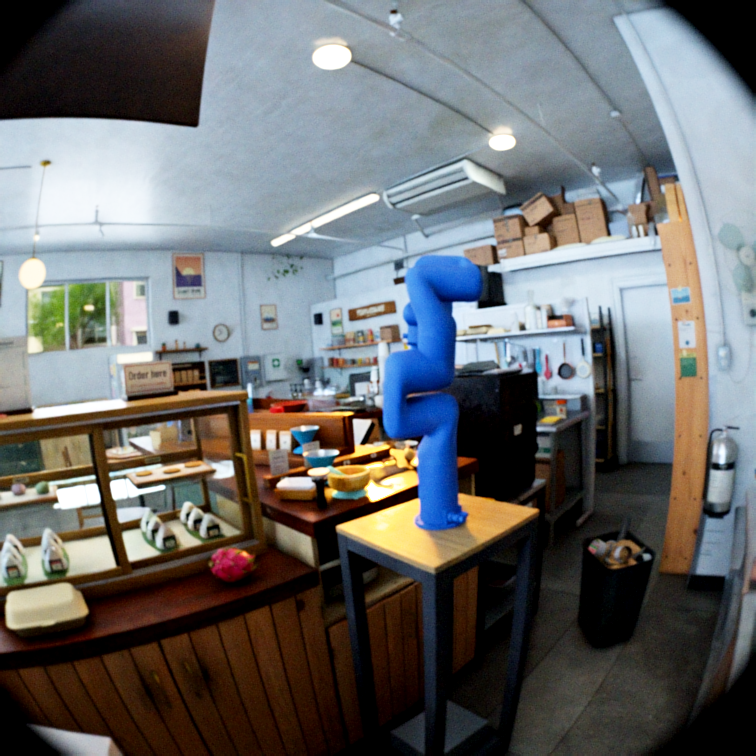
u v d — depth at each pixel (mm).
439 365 951
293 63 2461
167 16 906
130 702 714
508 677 1048
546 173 4700
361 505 1228
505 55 2380
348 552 1051
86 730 607
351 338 7622
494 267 5648
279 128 3438
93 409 960
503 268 5349
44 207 3792
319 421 1951
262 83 2665
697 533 1791
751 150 1300
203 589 992
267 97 2881
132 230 5423
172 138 3227
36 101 694
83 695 636
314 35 2156
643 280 4147
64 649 637
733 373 1638
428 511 1012
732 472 1537
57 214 4113
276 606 1026
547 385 3554
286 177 4608
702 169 1584
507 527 945
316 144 3861
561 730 1119
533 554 1014
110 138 2901
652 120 2937
